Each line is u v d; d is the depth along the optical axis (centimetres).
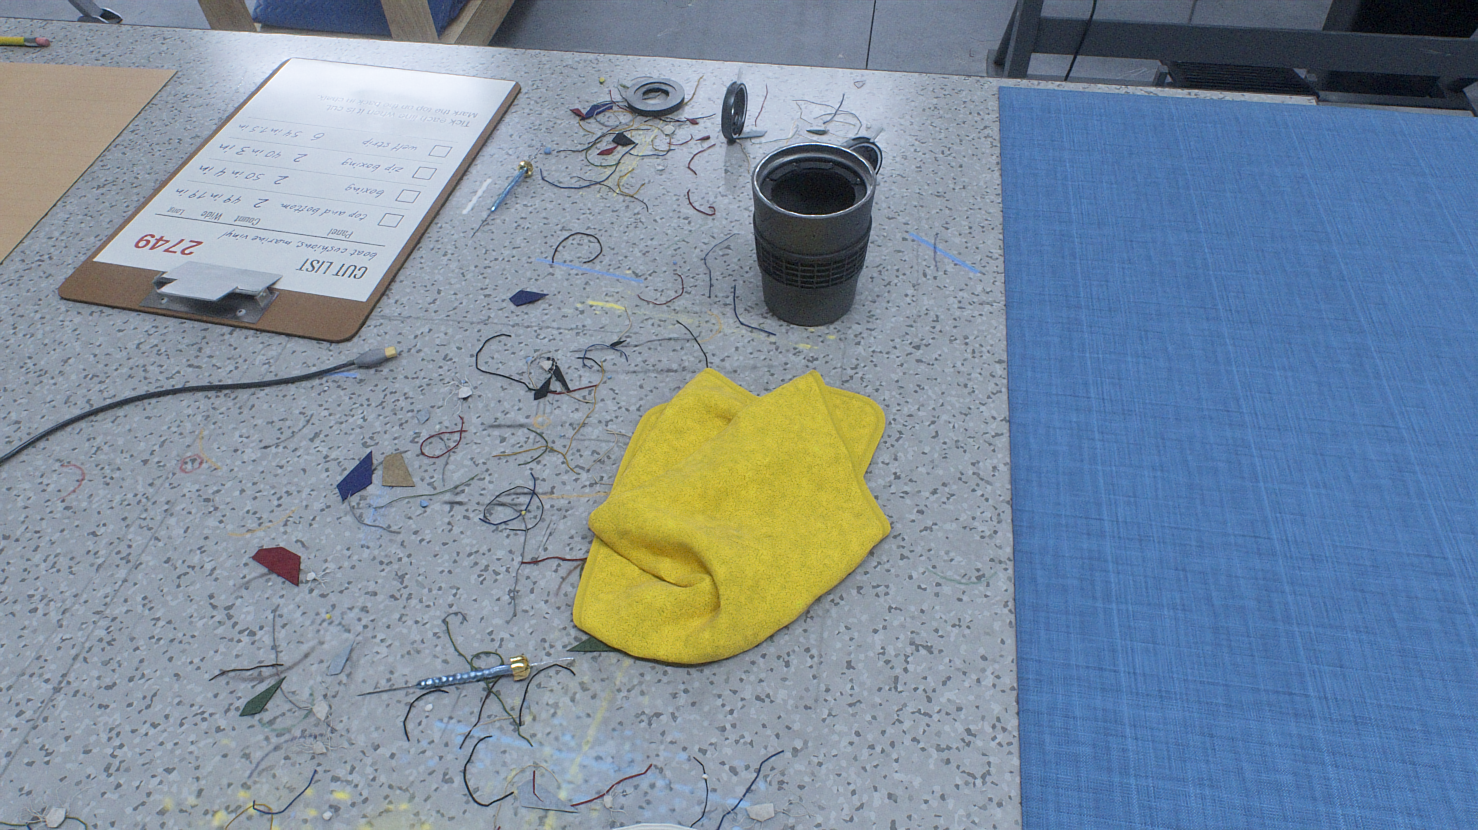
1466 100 222.8
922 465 54.8
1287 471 53.8
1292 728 44.4
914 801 42.9
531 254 67.5
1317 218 67.8
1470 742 43.8
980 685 46.3
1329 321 61.2
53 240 69.8
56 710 46.6
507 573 50.9
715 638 45.9
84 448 57.1
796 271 57.9
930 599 49.3
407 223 69.4
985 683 46.3
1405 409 56.4
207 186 72.9
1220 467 54.1
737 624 46.3
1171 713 45.0
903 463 55.0
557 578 50.6
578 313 63.6
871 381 59.1
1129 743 44.1
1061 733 44.5
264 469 55.8
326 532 52.9
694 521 49.4
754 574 47.4
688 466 52.2
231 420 58.3
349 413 58.4
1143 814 42.1
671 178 72.8
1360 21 210.9
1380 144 73.2
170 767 44.6
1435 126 74.8
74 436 57.7
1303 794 42.5
